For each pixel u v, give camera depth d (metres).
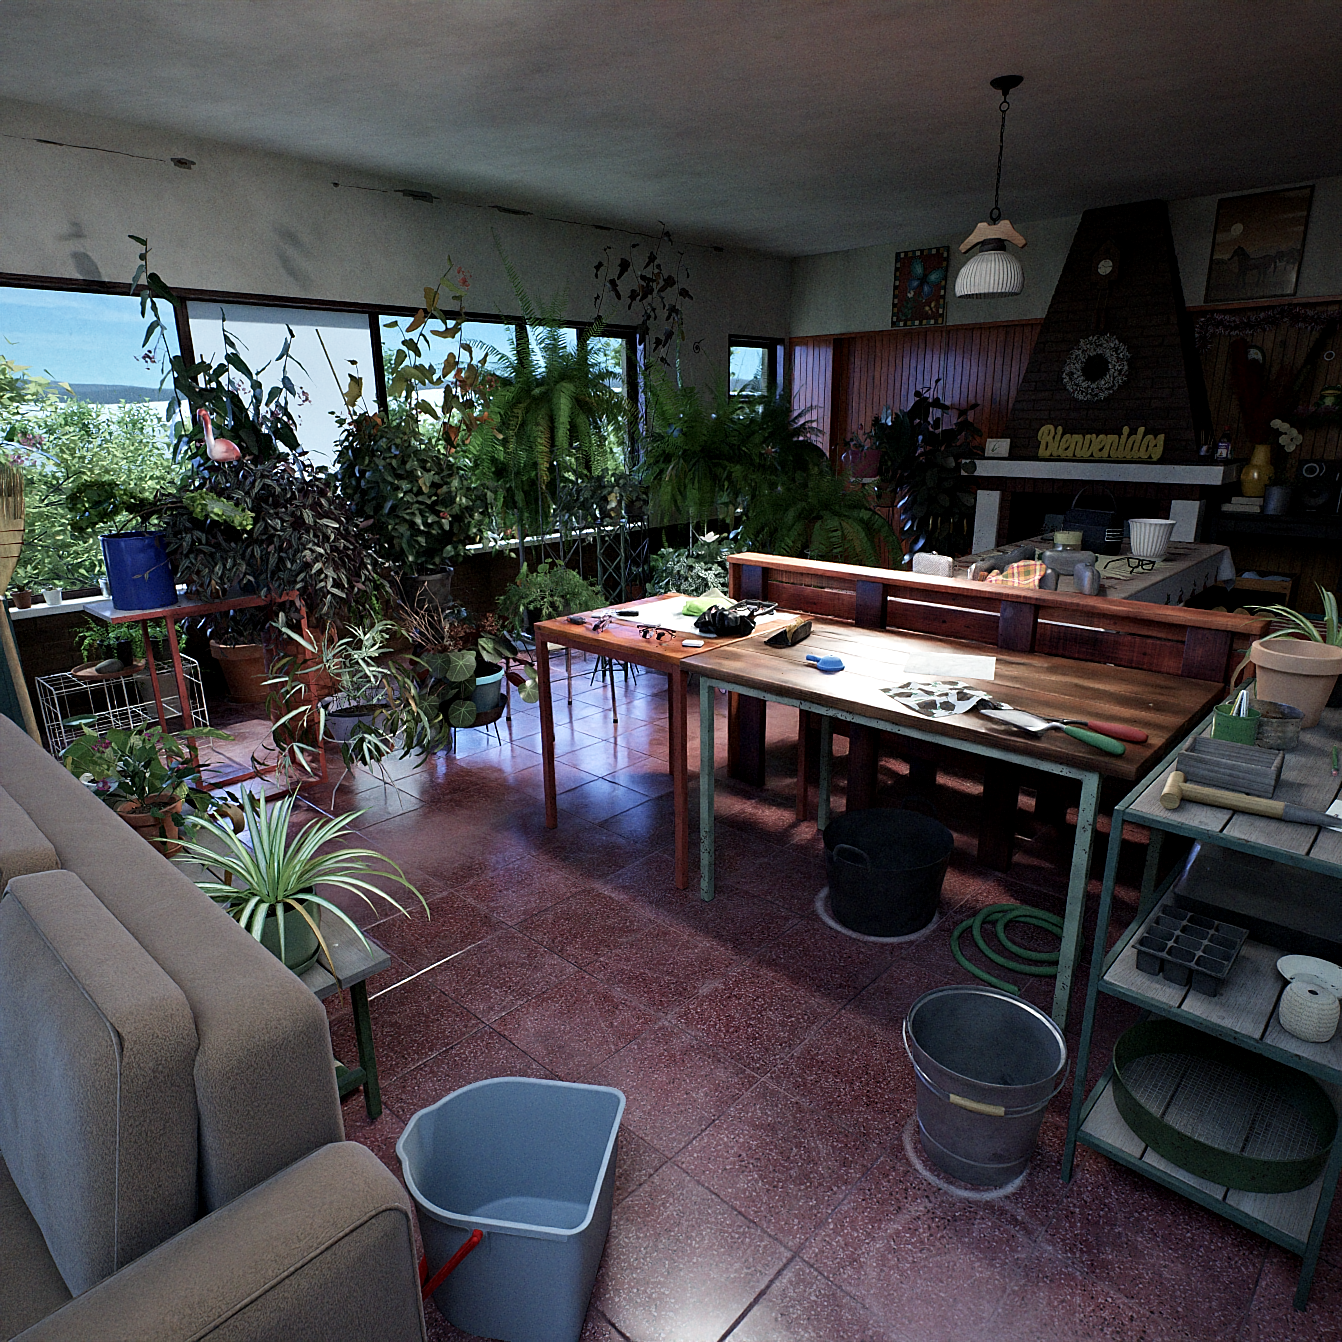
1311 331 5.479
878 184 5.209
